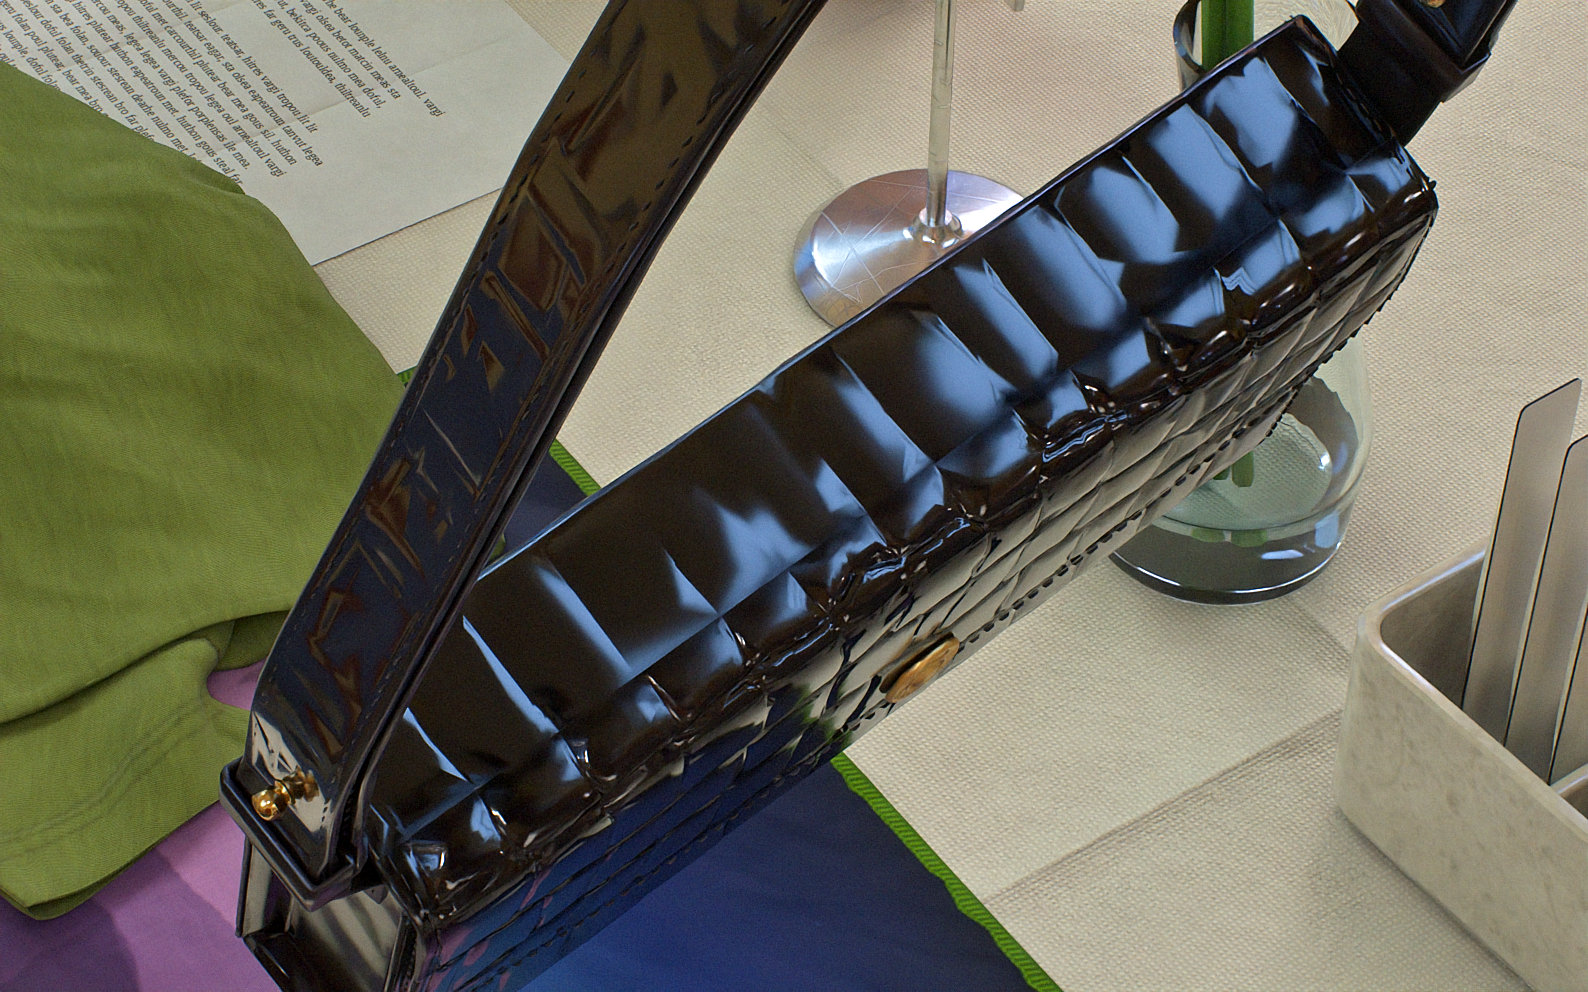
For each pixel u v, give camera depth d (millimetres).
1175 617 853
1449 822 772
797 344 918
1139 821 809
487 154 969
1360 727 785
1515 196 962
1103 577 862
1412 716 767
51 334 883
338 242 943
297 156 967
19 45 999
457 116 980
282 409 879
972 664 842
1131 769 820
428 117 979
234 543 851
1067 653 845
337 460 873
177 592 838
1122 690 837
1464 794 763
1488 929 776
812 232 938
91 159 921
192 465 864
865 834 805
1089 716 831
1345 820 810
